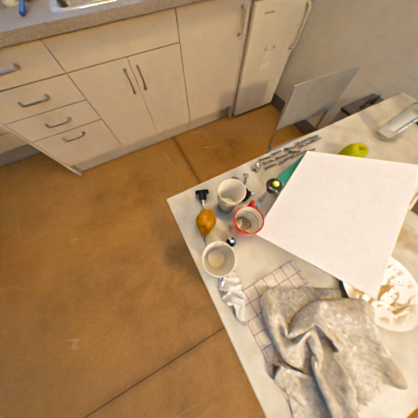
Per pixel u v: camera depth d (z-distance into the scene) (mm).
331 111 1248
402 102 633
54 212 1268
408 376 307
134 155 1494
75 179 1396
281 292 364
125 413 798
